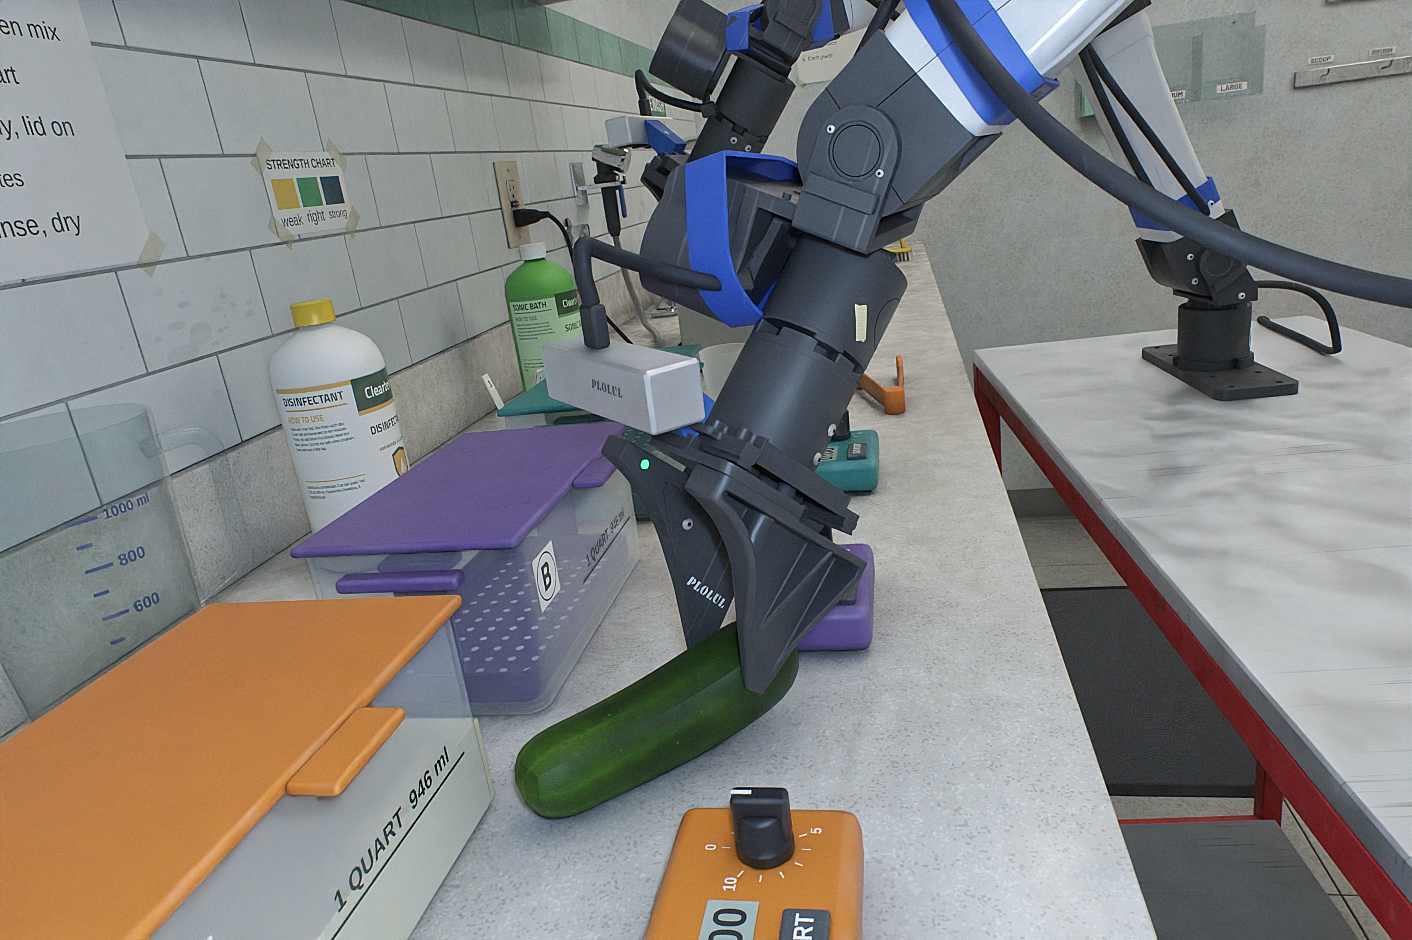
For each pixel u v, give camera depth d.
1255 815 1.295
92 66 0.663
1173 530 0.581
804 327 0.414
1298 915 1.008
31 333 0.606
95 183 0.660
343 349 0.706
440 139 1.174
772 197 0.413
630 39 2.108
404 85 1.095
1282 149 2.469
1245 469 0.662
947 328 1.392
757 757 0.445
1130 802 1.663
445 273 1.165
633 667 0.542
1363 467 0.638
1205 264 0.837
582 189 1.650
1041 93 0.372
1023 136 2.574
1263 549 0.541
